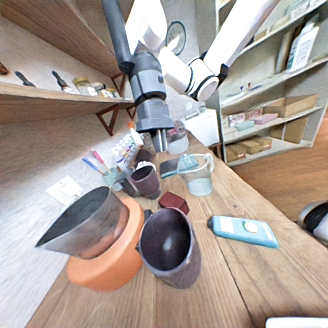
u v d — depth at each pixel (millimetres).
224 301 187
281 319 138
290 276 186
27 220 313
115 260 206
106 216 215
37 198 341
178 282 155
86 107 489
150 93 254
